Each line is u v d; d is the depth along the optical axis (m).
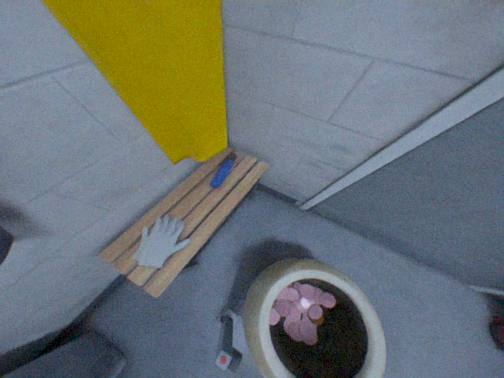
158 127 0.490
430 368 0.779
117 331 0.798
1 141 0.264
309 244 1.063
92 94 0.322
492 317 0.898
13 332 0.510
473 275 0.873
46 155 0.320
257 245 1.044
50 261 0.467
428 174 0.520
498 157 0.398
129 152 0.466
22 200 0.331
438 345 0.825
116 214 0.570
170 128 0.513
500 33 0.262
